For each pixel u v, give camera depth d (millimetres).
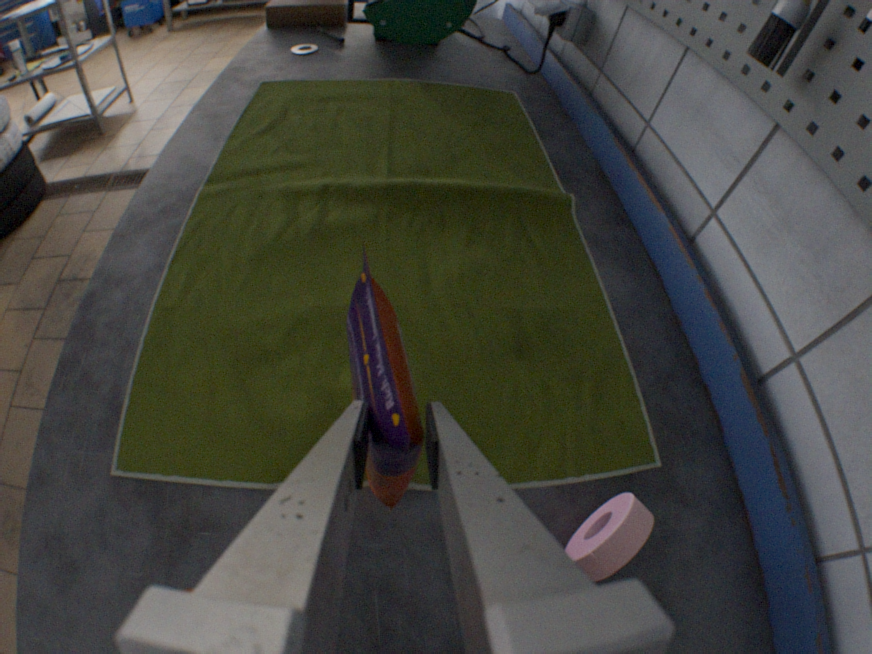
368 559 250
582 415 347
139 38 2583
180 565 211
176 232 366
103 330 288
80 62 1276
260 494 257
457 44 811
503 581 52
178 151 439
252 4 3197
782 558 262
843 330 258
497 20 1023
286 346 325
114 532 206
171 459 250
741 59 312
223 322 323
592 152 613
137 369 279
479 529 66
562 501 301
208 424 273
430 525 273
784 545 264
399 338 153
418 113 574
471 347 363
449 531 86
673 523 304
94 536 198
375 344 139
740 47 309
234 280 349
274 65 617
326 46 697
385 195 445
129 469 235
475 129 577
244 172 432
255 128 487
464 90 657
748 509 314
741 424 338
